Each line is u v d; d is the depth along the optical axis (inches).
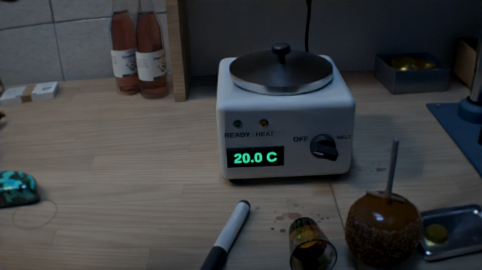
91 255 19.46
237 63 24.87
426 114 30.90
